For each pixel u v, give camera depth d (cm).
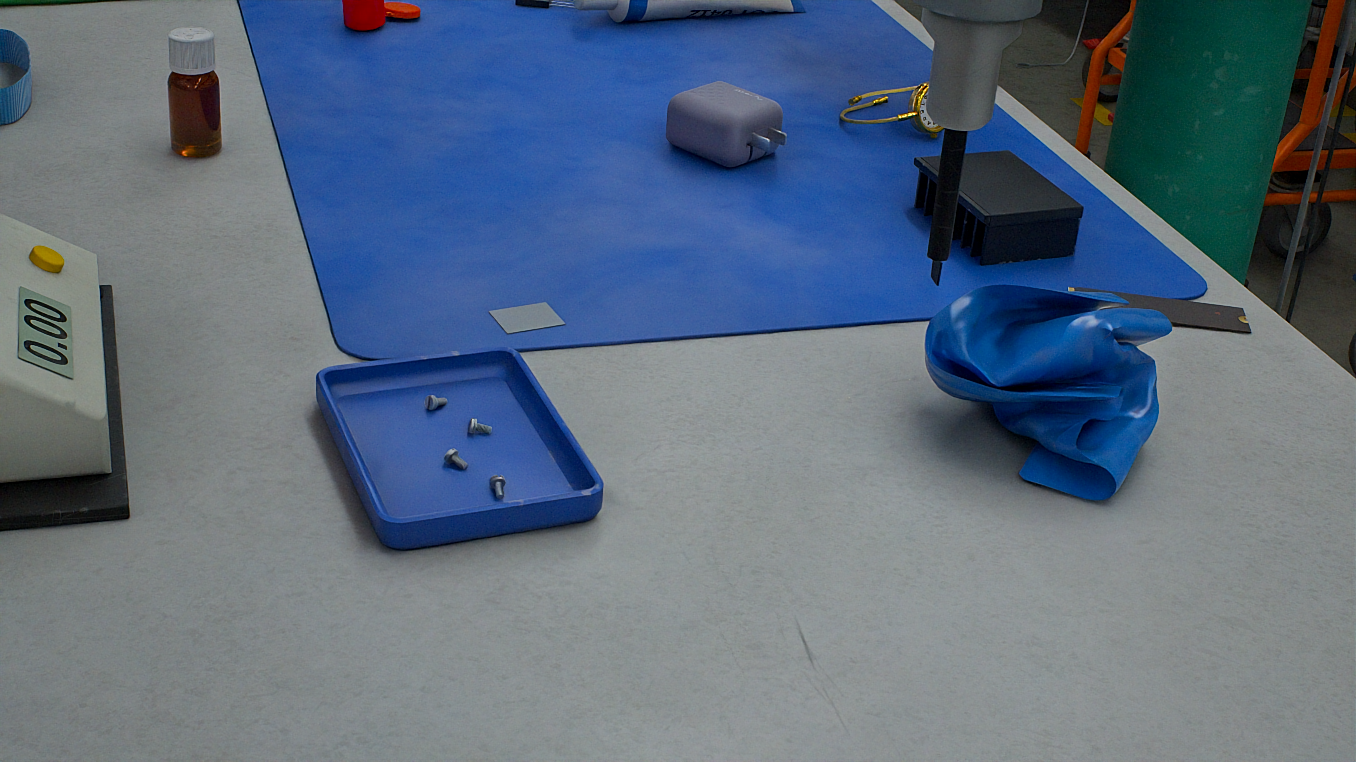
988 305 70.0
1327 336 286.9
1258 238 318.8
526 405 70.0
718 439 69.8
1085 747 55.5
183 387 70.3
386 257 81.0
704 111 92.0
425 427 68.2
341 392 69.9
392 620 58.5
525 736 54.1
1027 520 66.4
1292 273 307.0
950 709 56.6
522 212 86.2
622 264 82.1
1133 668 59.1
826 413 72.1
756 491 66.8
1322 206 305.7
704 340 76.7
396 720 54.3
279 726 53.7
